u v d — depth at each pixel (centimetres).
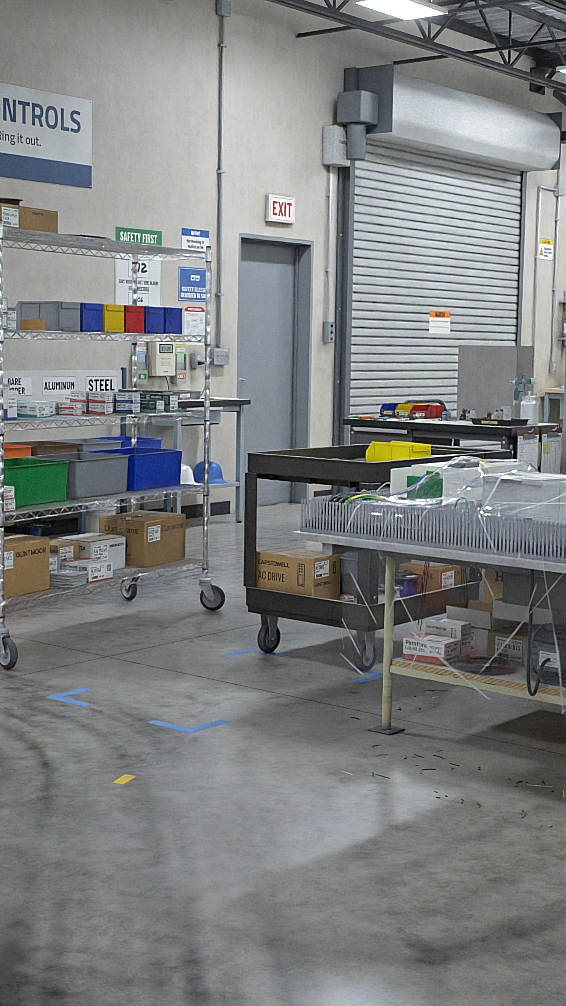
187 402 977.1
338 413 1185.1
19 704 507.1
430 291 1271.0
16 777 422.2
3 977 289.3
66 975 290.7
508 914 326.1
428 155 1252.2
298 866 353.9
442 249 1282.3
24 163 908.3
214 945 306.5
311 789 415.6
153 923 317.6
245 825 383.4
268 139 1091.5
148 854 360.4
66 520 961.5
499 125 1264.3
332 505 443.6
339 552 448.4
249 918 321.3
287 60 1101.2
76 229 947.6
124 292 986.1
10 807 394.9
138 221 991.4
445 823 387.8
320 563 578.6
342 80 1156.7
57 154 928.9
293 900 332.1
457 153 1255.9
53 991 283.5
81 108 941.7
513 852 366.3
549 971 296.5
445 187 1275.9
